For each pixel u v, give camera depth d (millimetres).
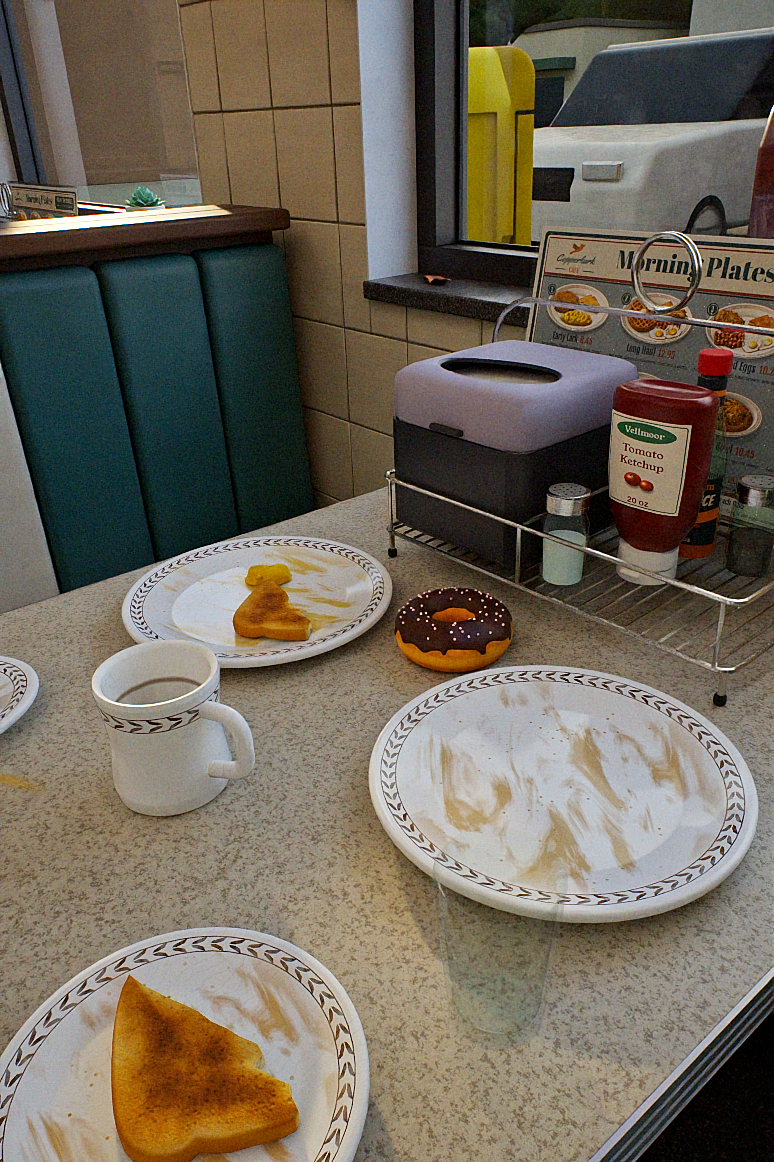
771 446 828
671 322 795
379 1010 465
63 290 1209
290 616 790
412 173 1318
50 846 581
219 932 489
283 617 790
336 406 1508
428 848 538
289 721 693
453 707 673
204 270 1334
